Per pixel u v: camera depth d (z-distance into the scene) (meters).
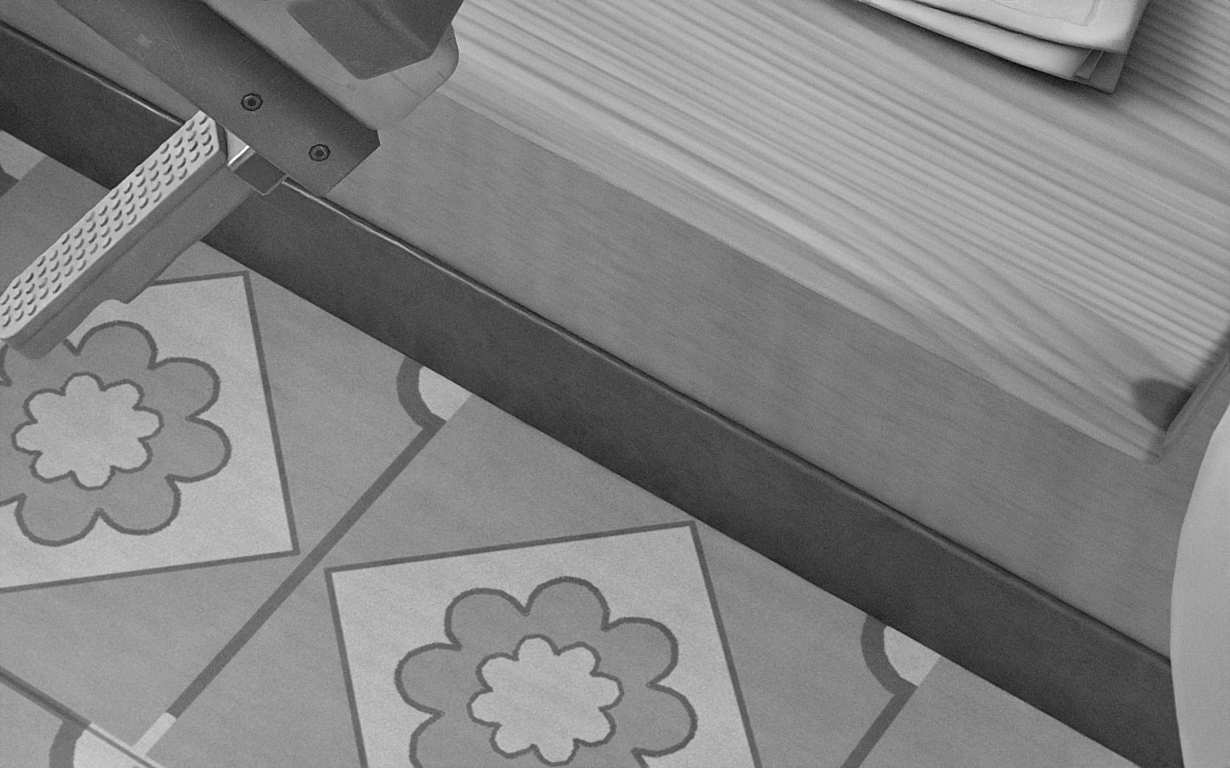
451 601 1.808
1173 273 0.917
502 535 1.837
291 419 1.877
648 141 0.935
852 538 1.781
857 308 0.924
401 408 1.887
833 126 0.943
